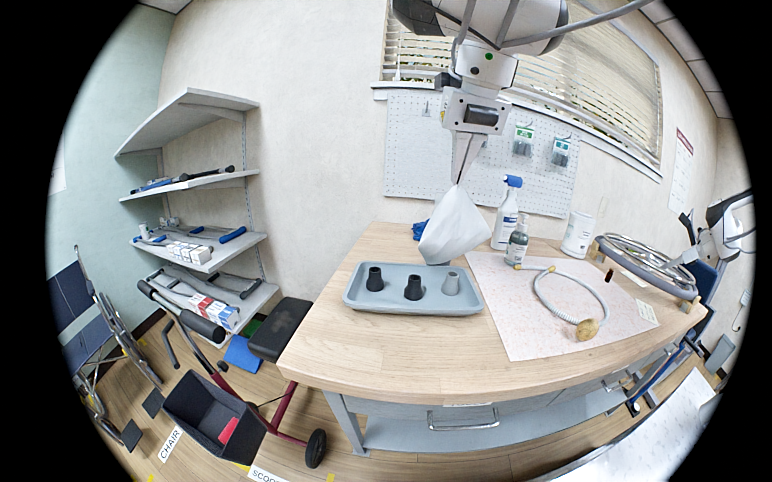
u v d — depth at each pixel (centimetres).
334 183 83.0
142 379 40.0
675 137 41.5
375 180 81.4
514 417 59.3
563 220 79.8
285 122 72.8
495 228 64.0
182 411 22.8
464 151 32.6
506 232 62.0
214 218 94.8
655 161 55.7
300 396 81.0
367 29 54.7
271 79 63.9
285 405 61.6
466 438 54.0
